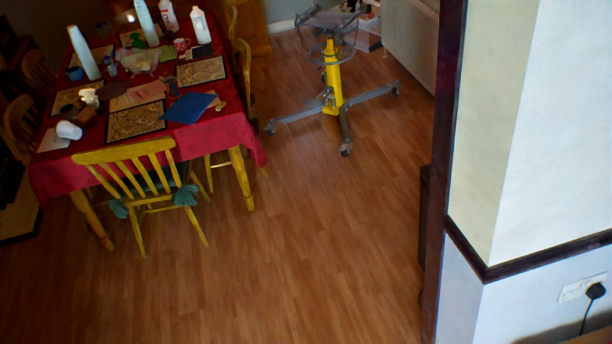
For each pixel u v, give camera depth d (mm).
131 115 2466
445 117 1135
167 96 2579
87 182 2369
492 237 1092
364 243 2540
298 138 3373
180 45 2980
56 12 4224
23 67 2943
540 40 773
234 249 2639
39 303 2538
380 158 3072
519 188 1000
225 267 2548
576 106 891
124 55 3100
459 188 1195
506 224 1069
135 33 3072
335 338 2136
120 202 2389
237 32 4299
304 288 2370
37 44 4260
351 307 2248
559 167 992
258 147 2465
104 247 2797
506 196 1005
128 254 2725
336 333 2155
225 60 2826
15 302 2567
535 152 942
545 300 1351
